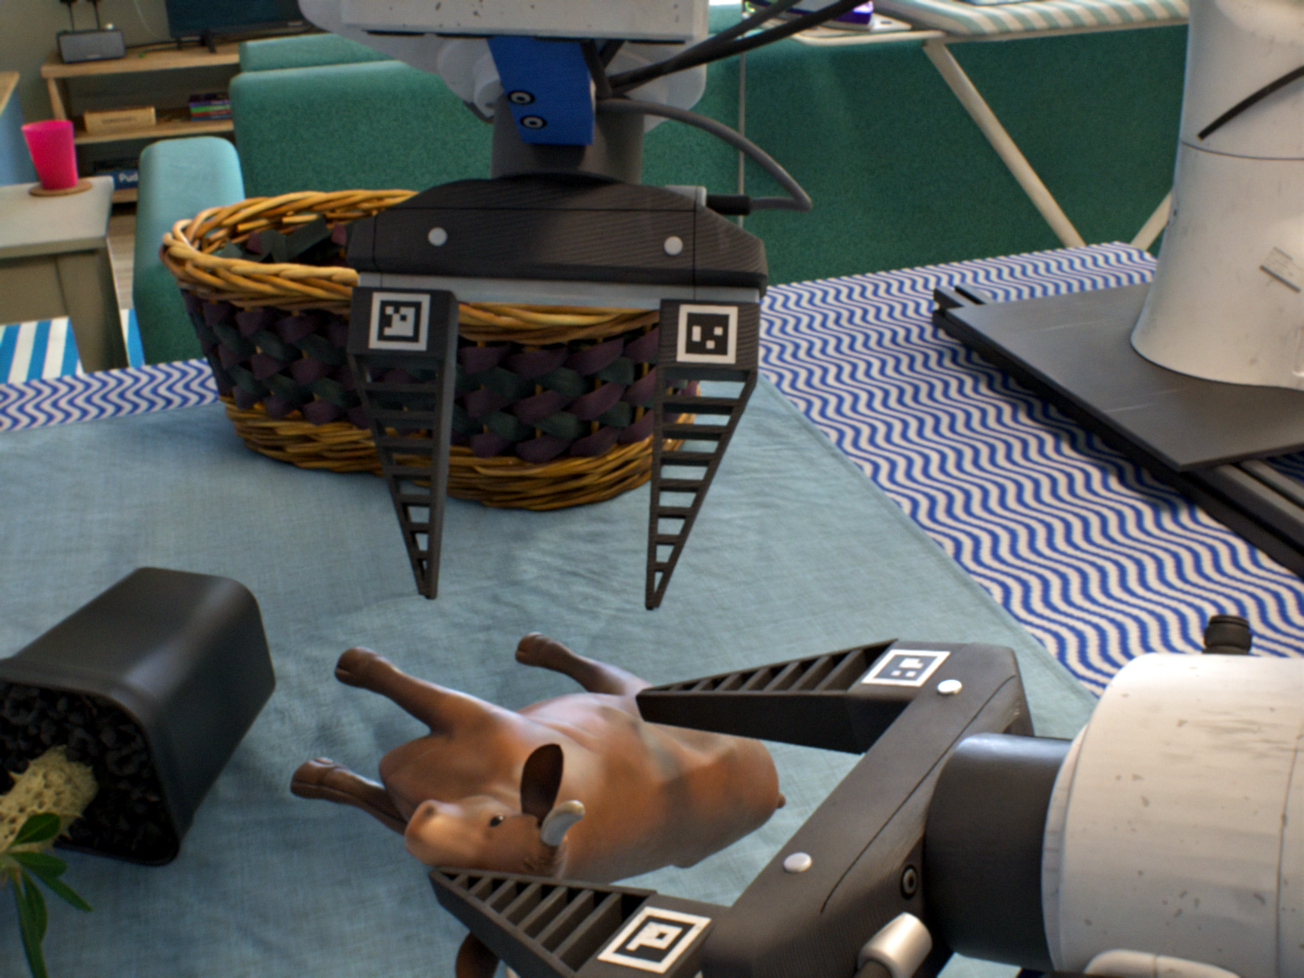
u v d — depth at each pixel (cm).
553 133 45.8
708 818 46.8
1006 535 86.1
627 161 47.7
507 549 86.4
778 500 91.0
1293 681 27.9
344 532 89.1
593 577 83.1
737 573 82.9
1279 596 78.9
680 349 47.2
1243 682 28.3
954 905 31.4
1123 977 26.4
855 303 124.2
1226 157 92.6
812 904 30.4
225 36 466.5
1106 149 221.4
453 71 49.1
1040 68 212.8
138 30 461.9
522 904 35.5
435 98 190.0
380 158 191.1
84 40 427.8
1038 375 99.4
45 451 101.6
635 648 76.2
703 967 30.2
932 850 31.6
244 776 67.4
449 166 194.1
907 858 31.3
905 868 31.2
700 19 38.0
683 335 47.2
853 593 80.5
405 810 40.7
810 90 204.1
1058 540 85.4
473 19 37.5
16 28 451.9
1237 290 94.7
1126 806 27.4
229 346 94.9
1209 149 93.4
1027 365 100.6
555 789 38.3
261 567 85.4
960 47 208.0
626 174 47.7
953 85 181.1
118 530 90.3
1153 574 81.5
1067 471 93.6
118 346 264.2
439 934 57.8
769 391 107.0
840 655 42.8
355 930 58.1
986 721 35.1
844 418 102.4
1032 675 72.7
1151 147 223.5
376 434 47.3
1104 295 112.7
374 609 80.7
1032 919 30.3
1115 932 27.0
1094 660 73.9
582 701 45.4
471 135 193.2
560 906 35.2
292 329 92.0
